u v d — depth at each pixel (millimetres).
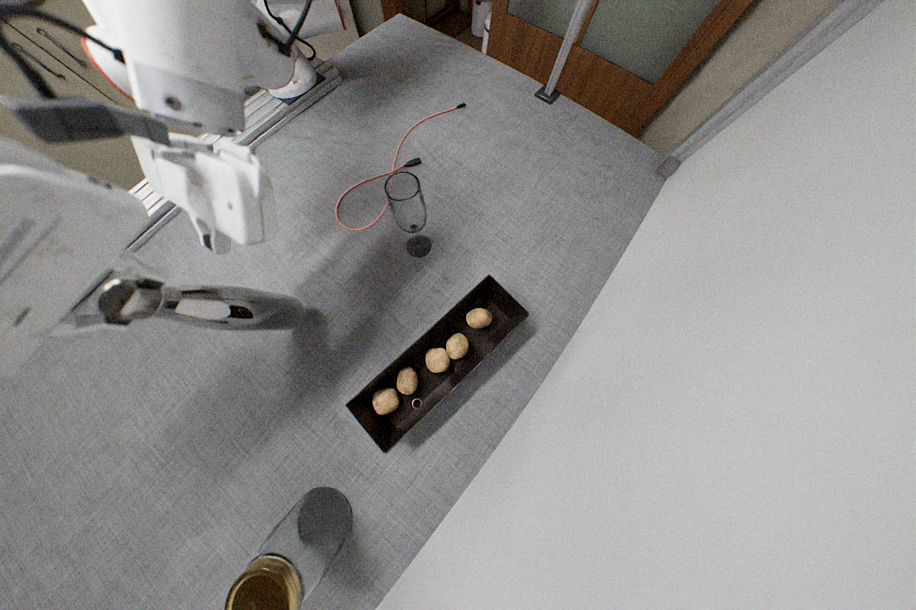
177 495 400
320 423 442
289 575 260
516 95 678
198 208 227
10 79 718
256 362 469
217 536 386
